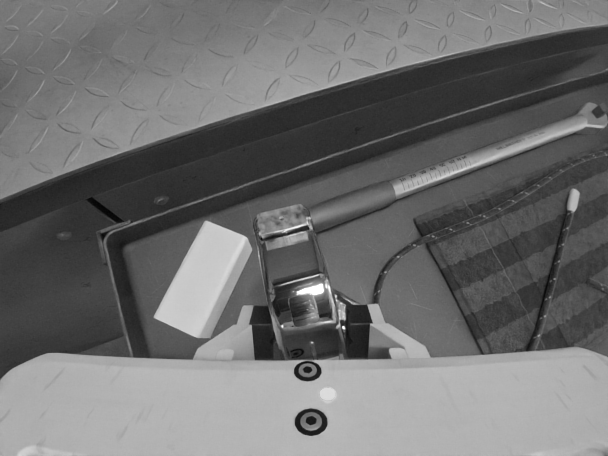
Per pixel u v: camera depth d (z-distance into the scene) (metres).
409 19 0.333
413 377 0.095
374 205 0.334
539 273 0.334
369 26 0.327
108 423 0.080
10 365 0.854
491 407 0.083
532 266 0.336
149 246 0.335
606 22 0.360
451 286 0.327
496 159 0.360
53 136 0.276
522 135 0.368
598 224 0.355
